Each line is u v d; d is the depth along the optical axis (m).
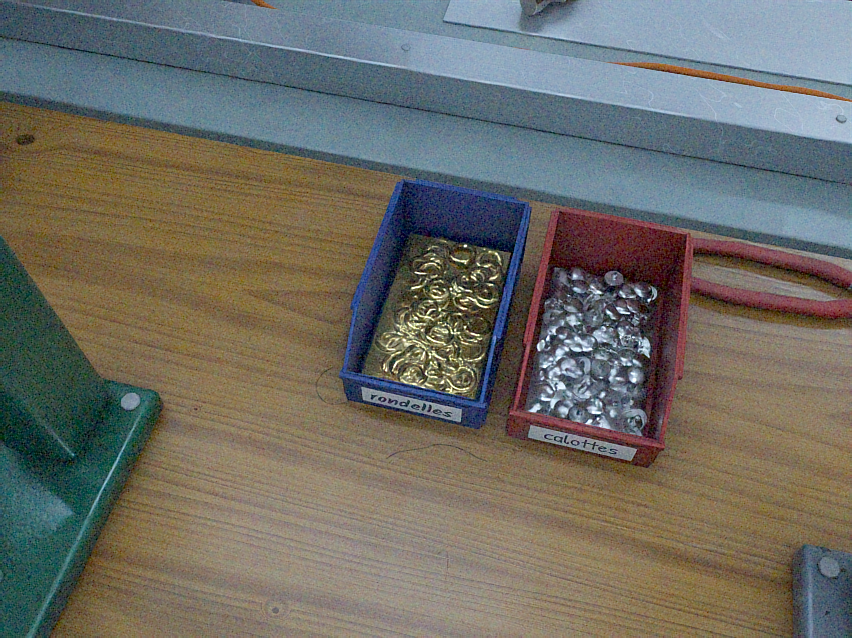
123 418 0.540
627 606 0.493
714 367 0.591
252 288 0.630
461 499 0.532
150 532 0.518
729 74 0.842
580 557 0.510
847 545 0.515
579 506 0.529
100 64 0.846
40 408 0.466
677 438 0.558
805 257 0.635
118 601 0.493
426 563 0.508
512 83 0.756
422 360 0.573
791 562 0.509
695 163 0.767
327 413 0.568
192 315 0.615
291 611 0.490
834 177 0.748
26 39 0.865
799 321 0.615
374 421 0.564
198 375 0.585
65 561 0.486
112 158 0.711
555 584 0.500
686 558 0.510
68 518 0.501
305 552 0.511
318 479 0.539
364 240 0.659
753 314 0.618
